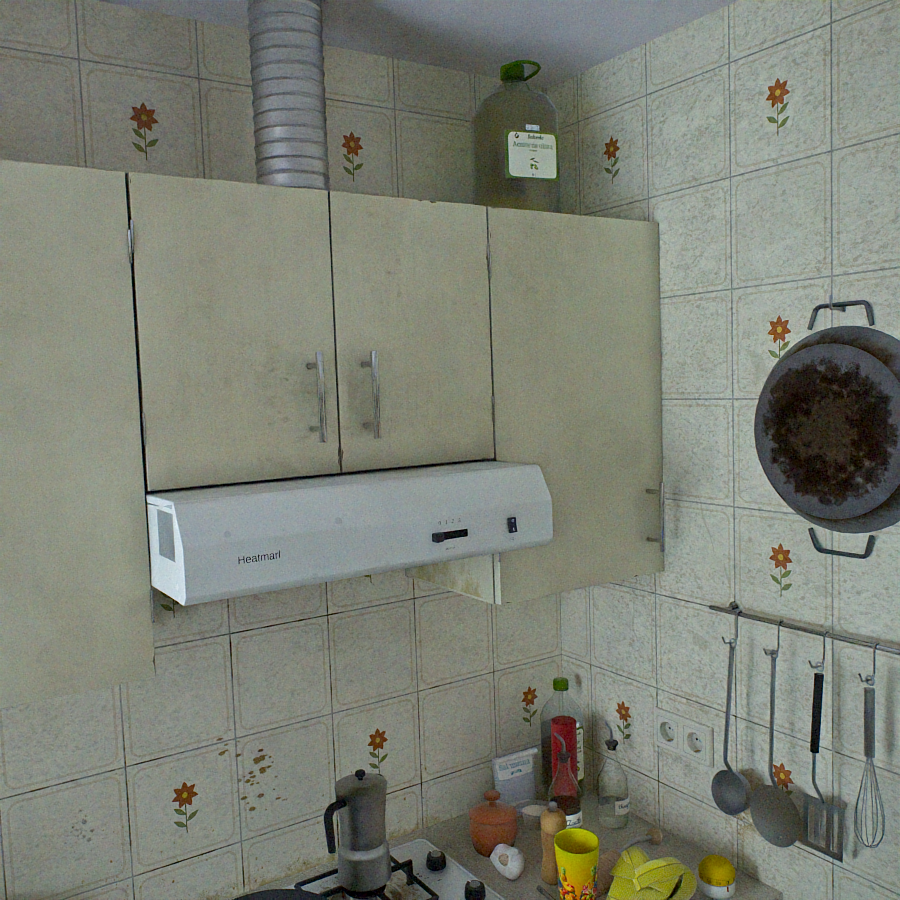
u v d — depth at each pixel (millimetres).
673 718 1807
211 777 1643
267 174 1417
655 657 1849
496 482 1398
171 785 1603
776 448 1513
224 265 1277
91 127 1479
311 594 1738
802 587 1544
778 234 1533
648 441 1765
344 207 1377
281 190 1320
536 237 1587
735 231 1607
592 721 2028
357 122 1747
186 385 1255
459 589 1684
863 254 1408
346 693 1790
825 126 1446
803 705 1560
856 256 1418
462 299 1506
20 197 1128
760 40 1535
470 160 1897
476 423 1533
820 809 1498
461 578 1676
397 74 1791
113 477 1206
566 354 1638
